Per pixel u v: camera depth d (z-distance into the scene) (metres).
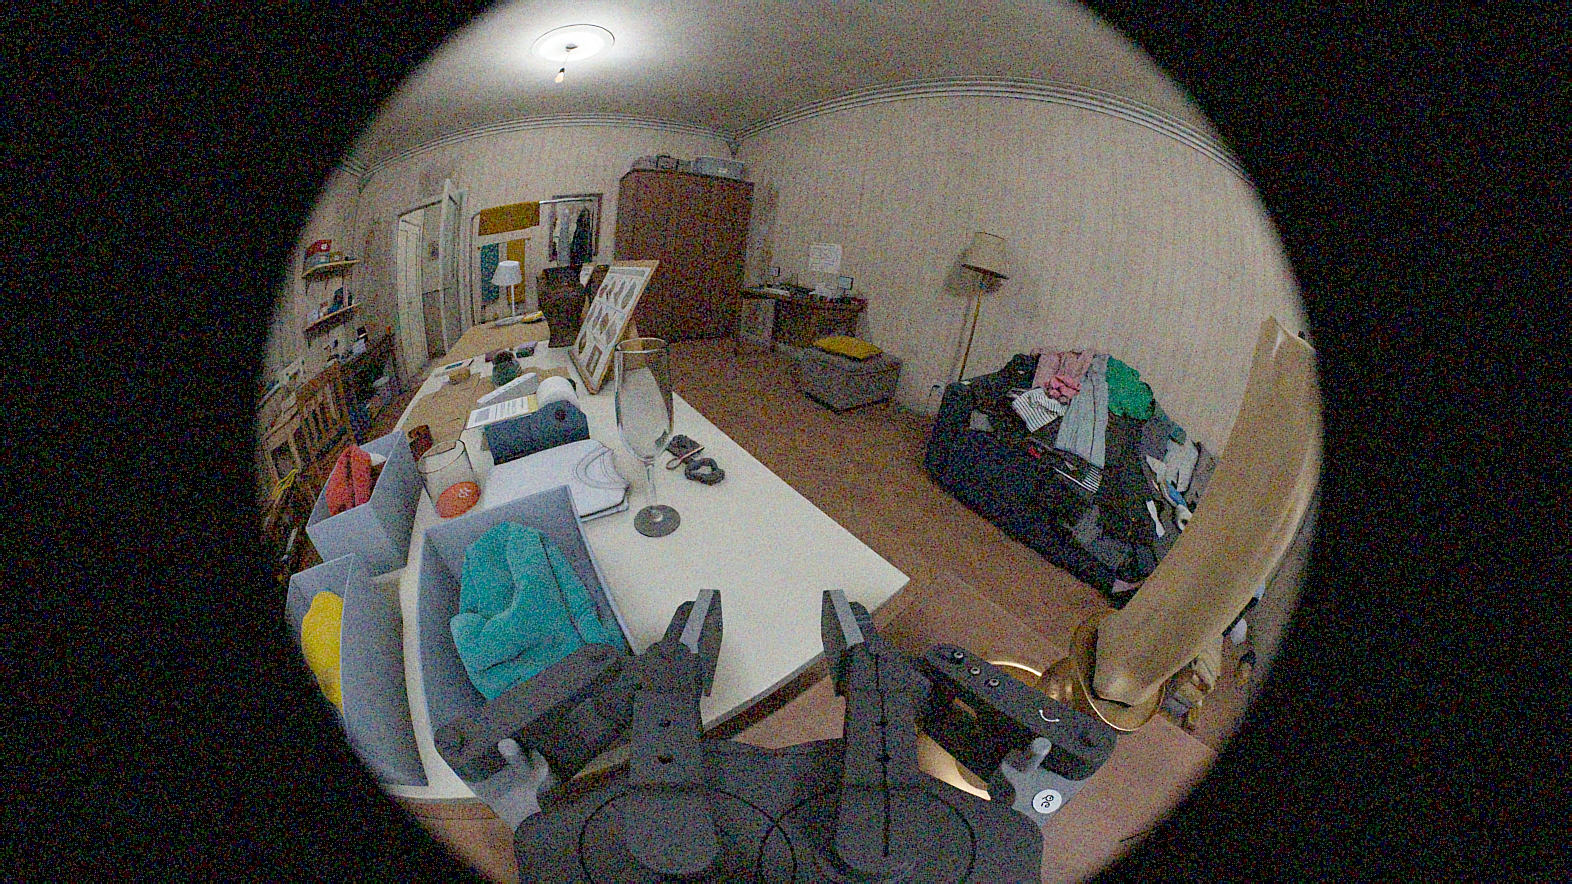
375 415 1.615
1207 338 0.857
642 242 3.105
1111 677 0.085
